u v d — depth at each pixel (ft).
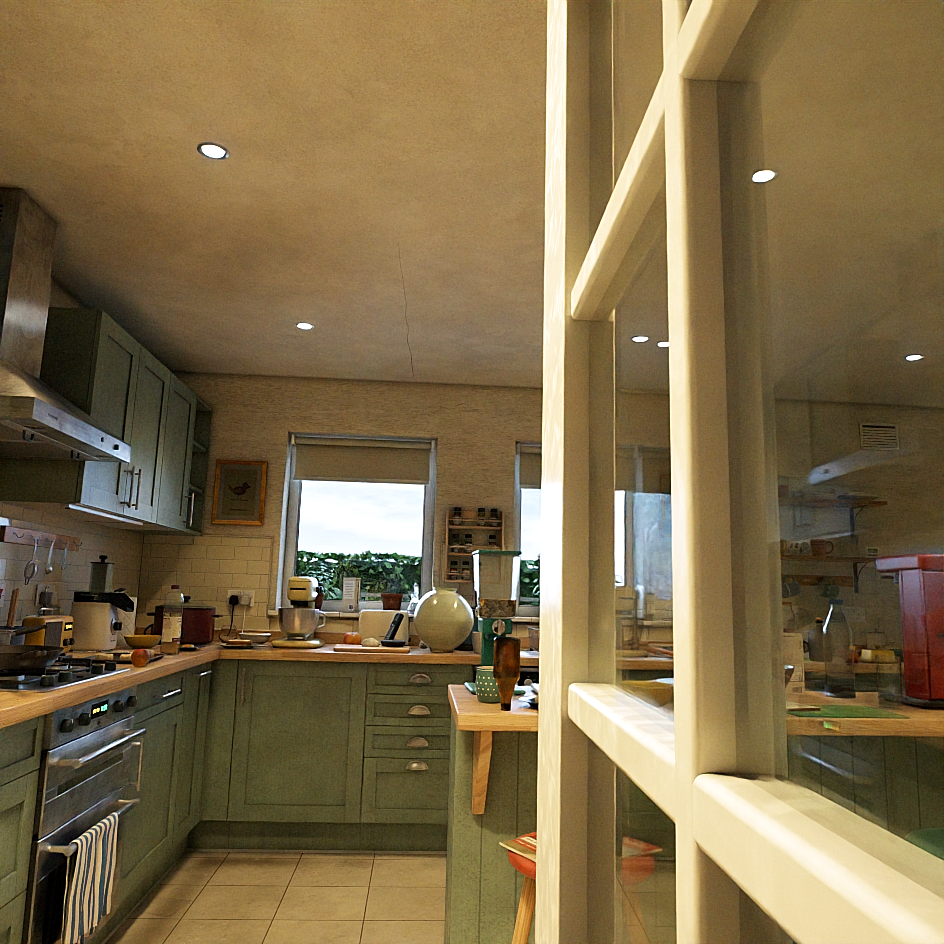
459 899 6.593
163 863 10.282
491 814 6.727
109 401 9.581
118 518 10.362
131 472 10.080
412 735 11.699
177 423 12.267
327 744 11.592
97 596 10.730
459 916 6.570
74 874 6.433
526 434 14.542
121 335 9.809
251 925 8.915
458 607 12.176
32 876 6.227
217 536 13.796
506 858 6.675
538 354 12.666
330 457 14.482
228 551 13.772
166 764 9.693
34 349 8.111
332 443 14.420
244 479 13.990
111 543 12.290
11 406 6.636
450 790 7.349
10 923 5.915
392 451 14.596
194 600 13.590
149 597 13.544
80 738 6.955
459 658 11.791
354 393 14.442
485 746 6.159
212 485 13.975
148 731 8.915
